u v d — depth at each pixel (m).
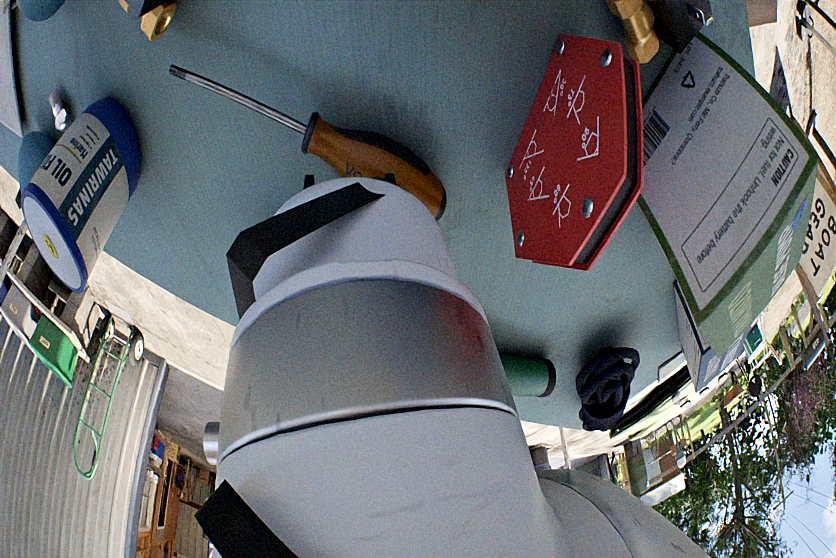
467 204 0.204
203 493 7.704
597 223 0.102
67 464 0.974
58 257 0.083
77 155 0.083
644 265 0.248
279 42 0.128
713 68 0.083
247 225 0.208
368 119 0.163
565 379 0.415
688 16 0.070
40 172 0.058
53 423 0.979
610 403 0.365
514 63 0.140
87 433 1.278
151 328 1.820
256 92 0.144
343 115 0.160
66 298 1.470
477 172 0.187
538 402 0.469
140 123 0.136
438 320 0.050
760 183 0.060
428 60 0.141
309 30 0.126
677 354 0.421
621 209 0.100
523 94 0.152
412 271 0.055
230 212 0.198
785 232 0.050
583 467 6.817
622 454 7.505
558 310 0.291
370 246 0.075
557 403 0.486
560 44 0.123
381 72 0.145
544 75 0.142
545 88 0.141
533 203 0.150
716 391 5.570
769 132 0.051
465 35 0.132
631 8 0.089
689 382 0.457
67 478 0.910
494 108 0.158
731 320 0.097
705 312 0.091
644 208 0.137
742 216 0.072
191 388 2.583
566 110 0.123
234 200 0.191
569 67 0.119
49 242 0.074
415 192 0.161
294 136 0.166
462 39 0.133
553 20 0.122
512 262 0.242
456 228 0.218
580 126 0.112
